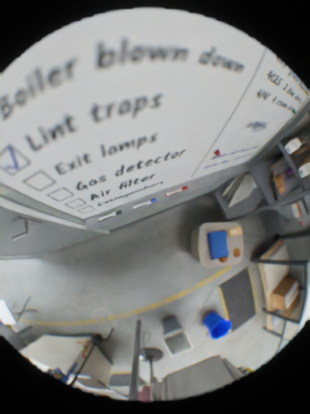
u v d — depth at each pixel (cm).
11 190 20.7
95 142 23.2
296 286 73.7
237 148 50.4
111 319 109.8
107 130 21.6
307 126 44.0
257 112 27.0
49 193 30.9
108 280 123.7
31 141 15.2
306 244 81.5
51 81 8.9
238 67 12.3
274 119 31.7
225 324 93.3
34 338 74.6
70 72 9.2
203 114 25.2
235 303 113.7
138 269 128.3
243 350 83.2
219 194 141.7
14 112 9.0
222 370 21.6
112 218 64.6
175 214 146.1
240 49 7.6
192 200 151.4
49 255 127.4
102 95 14.7
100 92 14.1
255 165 83.3
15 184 20.7
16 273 114.3
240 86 17.3
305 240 83.6
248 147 53.3
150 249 134.7
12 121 9.9
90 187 38.2
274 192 74.7
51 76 8.2
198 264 130.4
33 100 9.7
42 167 21.7
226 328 88.1
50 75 8.0
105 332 103.5
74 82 10.8
